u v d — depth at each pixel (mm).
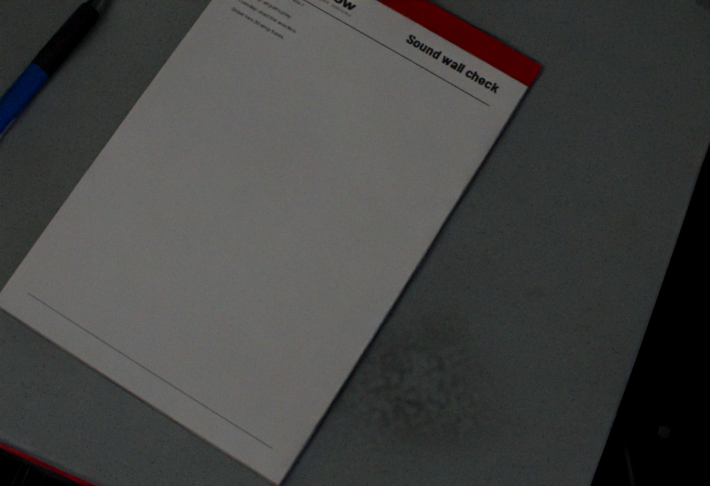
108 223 548
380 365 543
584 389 543
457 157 563
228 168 557
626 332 552
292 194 555
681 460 1438
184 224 549
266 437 524
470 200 567
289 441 523
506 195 568
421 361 544
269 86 570
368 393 539
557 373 545
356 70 574
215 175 556
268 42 576
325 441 532
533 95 583
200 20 578
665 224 567
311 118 566
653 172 574
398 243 551
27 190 559
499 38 591
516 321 551
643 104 584
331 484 527
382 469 530
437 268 557
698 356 1481
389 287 545
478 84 574
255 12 580
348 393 539
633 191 571
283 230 550
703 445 1445
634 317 554
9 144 565
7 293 537
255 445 522
